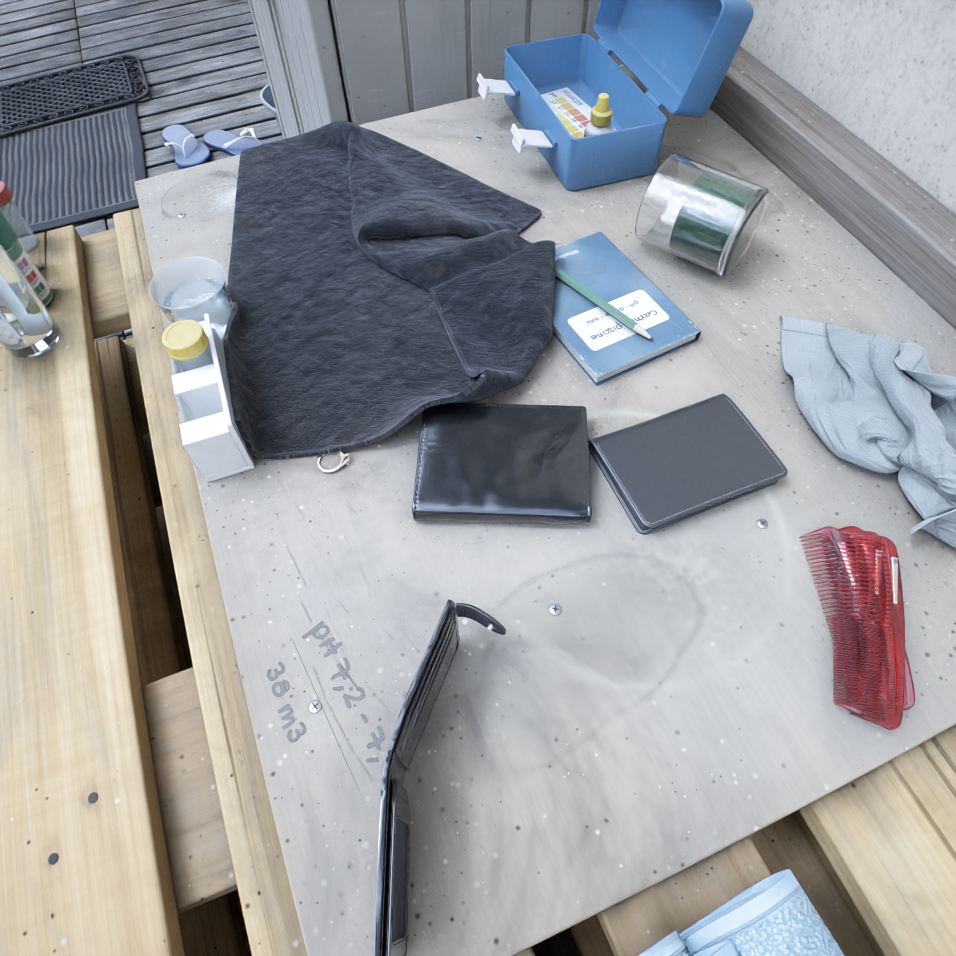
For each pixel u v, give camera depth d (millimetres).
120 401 757
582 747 401
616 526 481
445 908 357
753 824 376
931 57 568
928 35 564
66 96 2215
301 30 843
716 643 433
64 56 2397
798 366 553
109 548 496
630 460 493
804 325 580
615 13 748
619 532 478
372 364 561
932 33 560
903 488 481
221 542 479
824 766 392
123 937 364
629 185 695
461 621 445
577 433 501
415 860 370
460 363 560
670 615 444
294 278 620
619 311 570
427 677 372
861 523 478
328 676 427
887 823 388
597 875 364
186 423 475
